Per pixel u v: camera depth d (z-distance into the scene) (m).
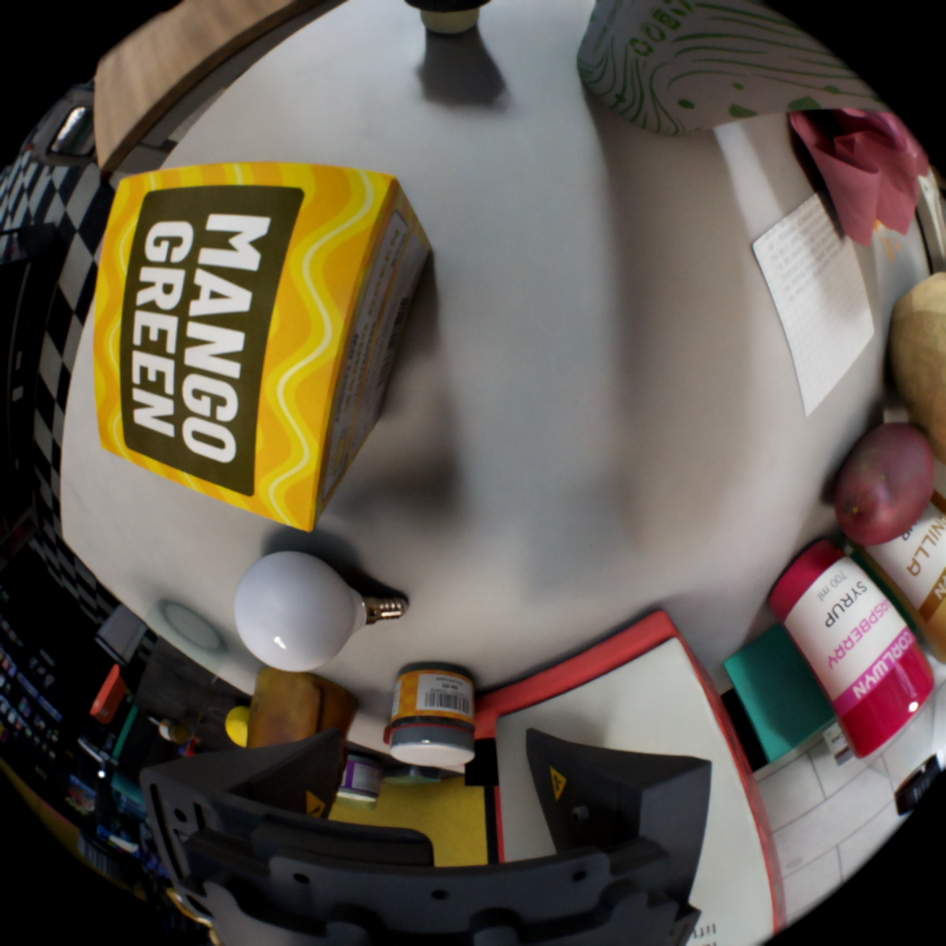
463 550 0.143
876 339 0.091
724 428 0.119
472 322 0.100
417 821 0.375
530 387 0.111
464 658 0.185
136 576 0.157
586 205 0.082
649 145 0.068
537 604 0.162
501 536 0.140
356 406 0.071
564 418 0.116
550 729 0.150
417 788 0.437
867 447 0.103
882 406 0.111
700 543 0.149
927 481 0.061
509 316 0.100
